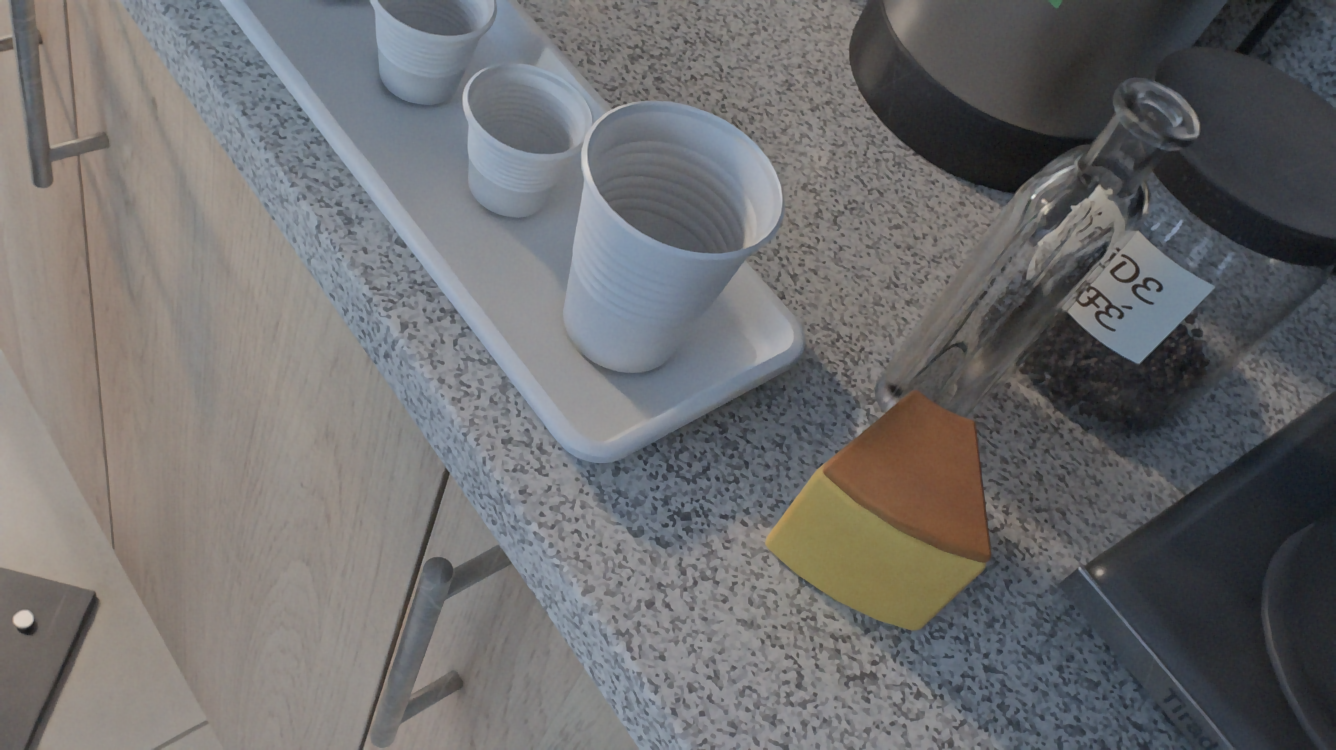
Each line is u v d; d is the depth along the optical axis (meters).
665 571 0.412
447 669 0.603
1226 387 0.545
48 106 0.803
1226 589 0.435
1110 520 0.481
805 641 0.412
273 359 0.640
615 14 0.580
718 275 0.402
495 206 0.476
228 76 0.489
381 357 0.455
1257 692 0.412
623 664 0.392
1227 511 0.457
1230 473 0.473
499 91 0.474
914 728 0.404
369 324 0.452
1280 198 0.423
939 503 0.391
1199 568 0.437
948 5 0.538
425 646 0.505
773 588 0.420
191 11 0.504
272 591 0.800
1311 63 0.633
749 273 0.480
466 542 0.531
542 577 0.415
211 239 0.648
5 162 0.958
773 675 0.401
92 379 0.992
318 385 0.603
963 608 0.437
